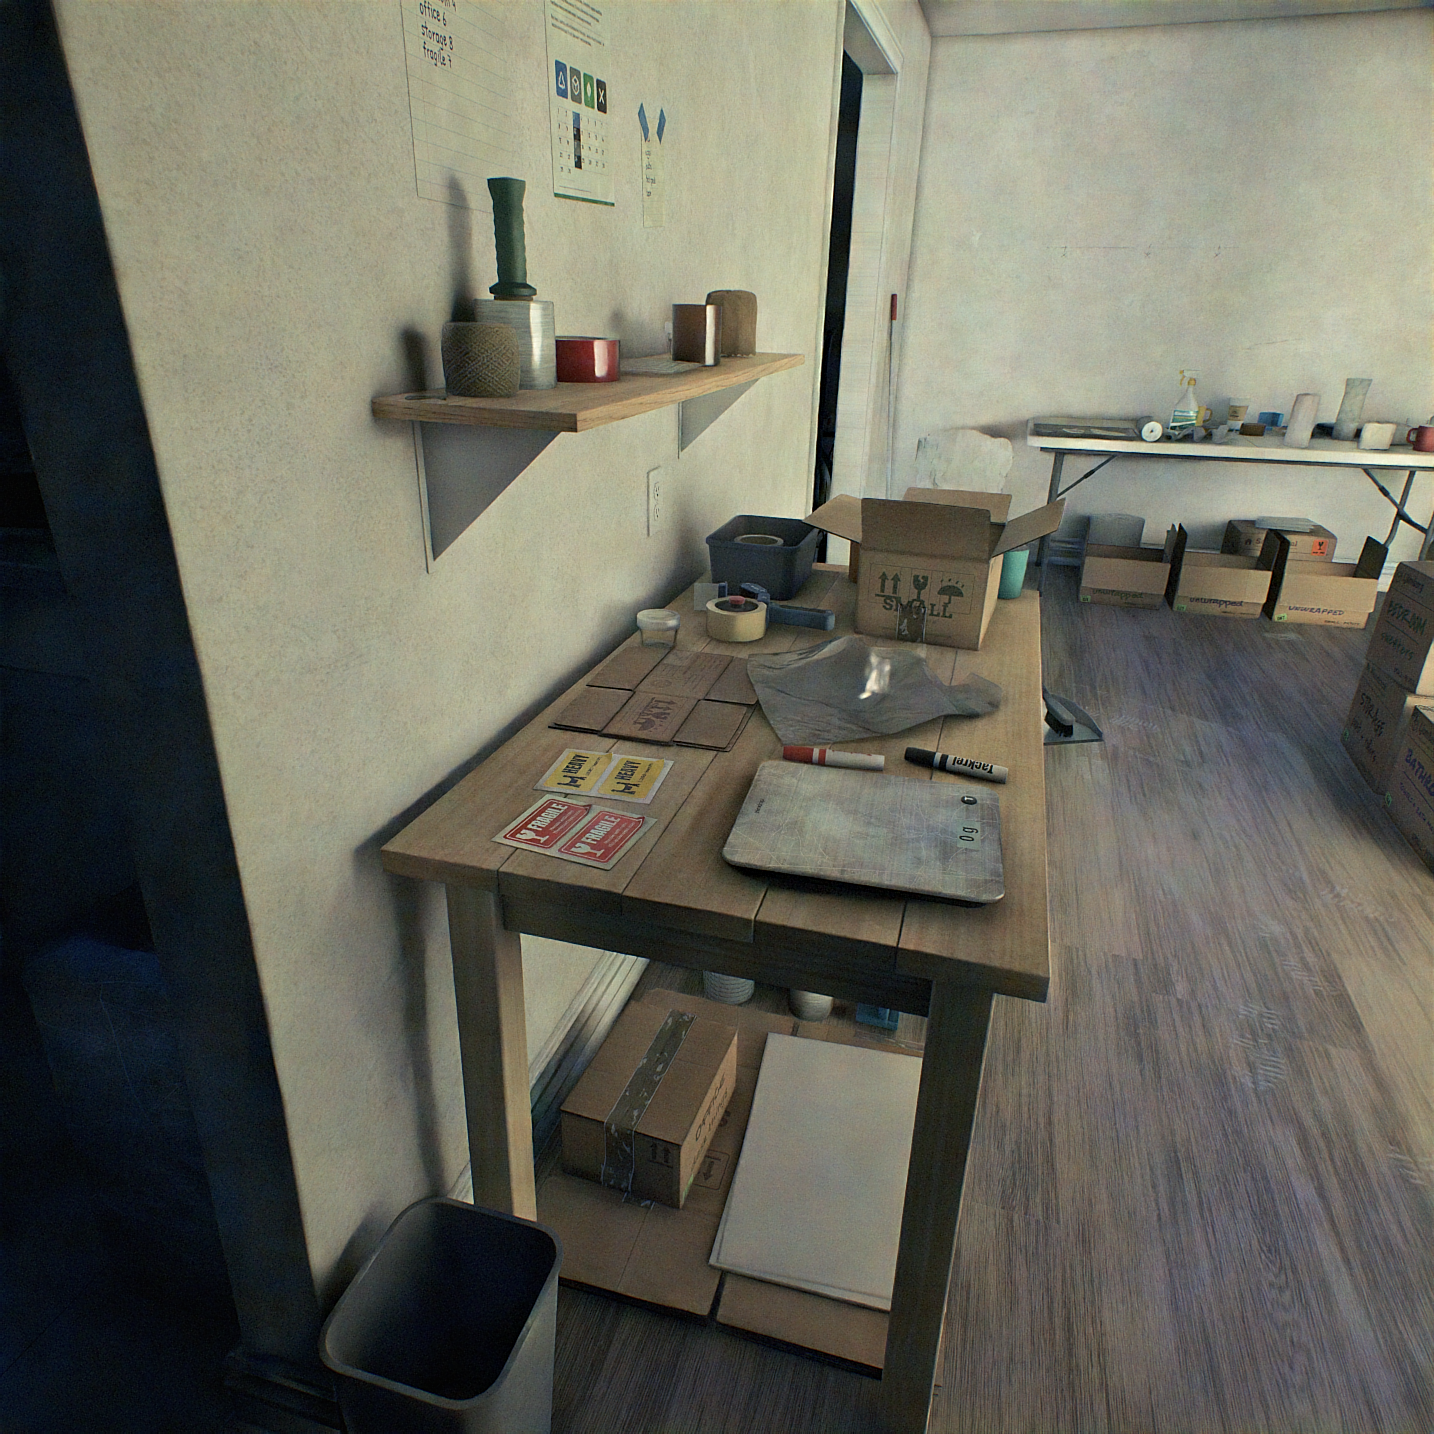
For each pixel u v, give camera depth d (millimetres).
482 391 1005
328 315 907
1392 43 4198
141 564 791
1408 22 4163
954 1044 992
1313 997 2053
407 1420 1020
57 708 1586
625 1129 1481
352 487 970
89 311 716
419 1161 1293
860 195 3959
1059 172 4662
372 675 1042
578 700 1398
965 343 5039
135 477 761
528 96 1198
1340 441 4375
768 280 2387
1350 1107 1781
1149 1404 1300
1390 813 2772
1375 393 4653
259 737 891
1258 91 4365
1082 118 4564
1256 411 4806
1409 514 4798
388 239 976
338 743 1002
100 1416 1260
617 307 1534
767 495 2684
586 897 990
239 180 791
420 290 1036
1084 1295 1431
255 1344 1184
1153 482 5043
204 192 761
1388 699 2899
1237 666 3879
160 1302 1382
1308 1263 1495
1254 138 4426
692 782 1198
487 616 1264
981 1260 1474
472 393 1005
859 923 940
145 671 833
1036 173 4688
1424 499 4759
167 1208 1293
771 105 2209
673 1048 1632
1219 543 5067
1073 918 2279
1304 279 4564
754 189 2169
